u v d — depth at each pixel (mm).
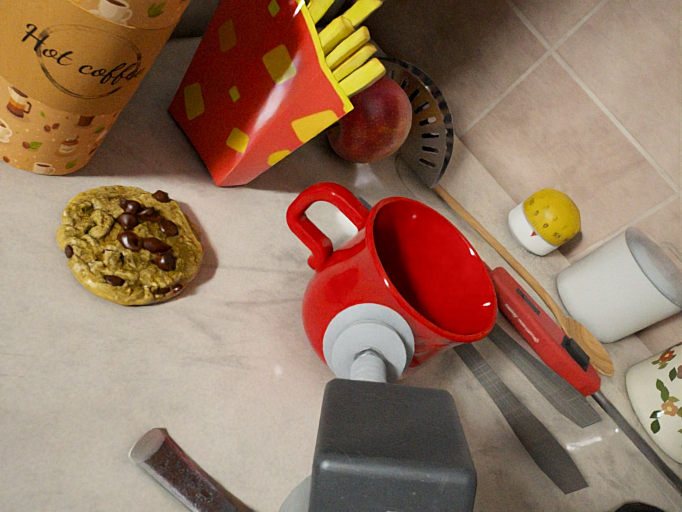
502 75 638
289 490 292
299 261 389
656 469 527
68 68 250
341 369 266
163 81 406
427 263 371
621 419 509
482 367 426
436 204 553
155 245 306
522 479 407
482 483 380
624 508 439
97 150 337
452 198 560
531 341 506
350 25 296
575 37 591
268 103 332
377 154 462
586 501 438
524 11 604
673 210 612
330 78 310
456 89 667
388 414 126
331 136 479
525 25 608
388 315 273
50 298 272
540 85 624
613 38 576
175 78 416
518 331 510
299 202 331
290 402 321
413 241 365
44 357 256
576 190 649
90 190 311
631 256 547
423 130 539
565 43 597
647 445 509
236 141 356
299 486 146
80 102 267
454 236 360
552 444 413
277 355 334
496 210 628
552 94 622
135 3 231
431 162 572
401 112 453
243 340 325
